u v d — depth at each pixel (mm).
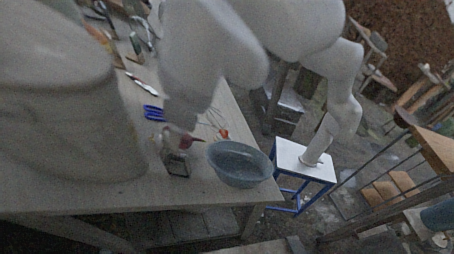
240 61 245
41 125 228
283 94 1670
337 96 547
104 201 364
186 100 255
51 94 203
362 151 2728
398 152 3487
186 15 185
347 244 1693
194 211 900
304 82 2381
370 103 3994
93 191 363
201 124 568
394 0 2830
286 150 894
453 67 4082
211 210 990
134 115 474
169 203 422
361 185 2282
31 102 200
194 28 194
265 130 1729
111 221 925
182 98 252
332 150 2311
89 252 837
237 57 239
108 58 243
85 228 503
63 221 431
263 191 571
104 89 238
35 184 327
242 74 266
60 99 210
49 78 198
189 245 1050
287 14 271
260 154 533
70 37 230
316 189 1822
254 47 245
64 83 203
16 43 197
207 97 272
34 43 206
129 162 361
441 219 858
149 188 415
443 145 1191
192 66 226
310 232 1538
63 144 262
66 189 344
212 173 511
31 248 643
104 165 330
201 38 202
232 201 503
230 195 508
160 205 412
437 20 3085
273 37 303
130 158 356
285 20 277
